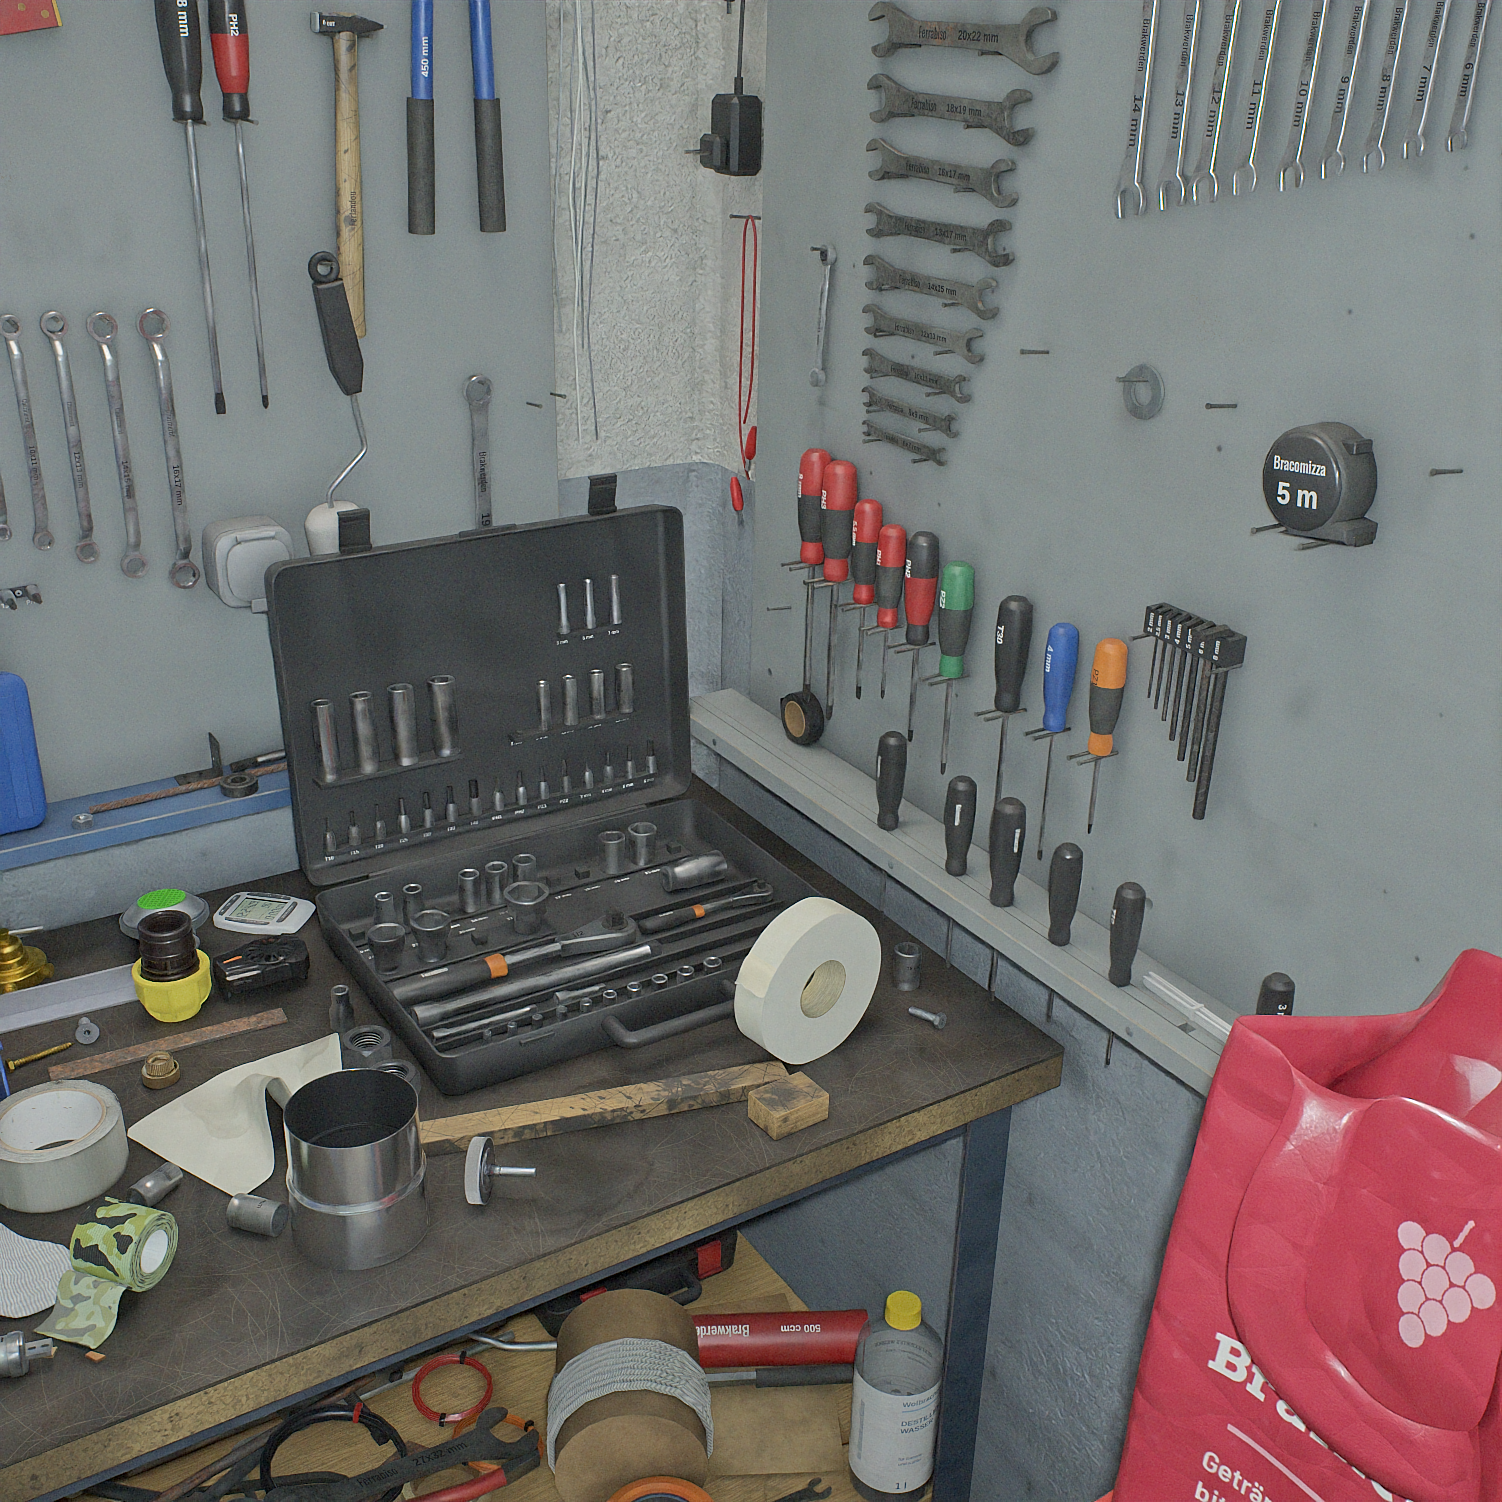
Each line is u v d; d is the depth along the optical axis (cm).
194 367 151.8
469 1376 185.8
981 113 134.0
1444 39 100.2
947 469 148.3
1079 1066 155.1
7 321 141.4
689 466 187.6
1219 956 132.4
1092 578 135.6
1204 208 118.1
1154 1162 148.9
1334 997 123.2
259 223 150.2
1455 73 100.1
